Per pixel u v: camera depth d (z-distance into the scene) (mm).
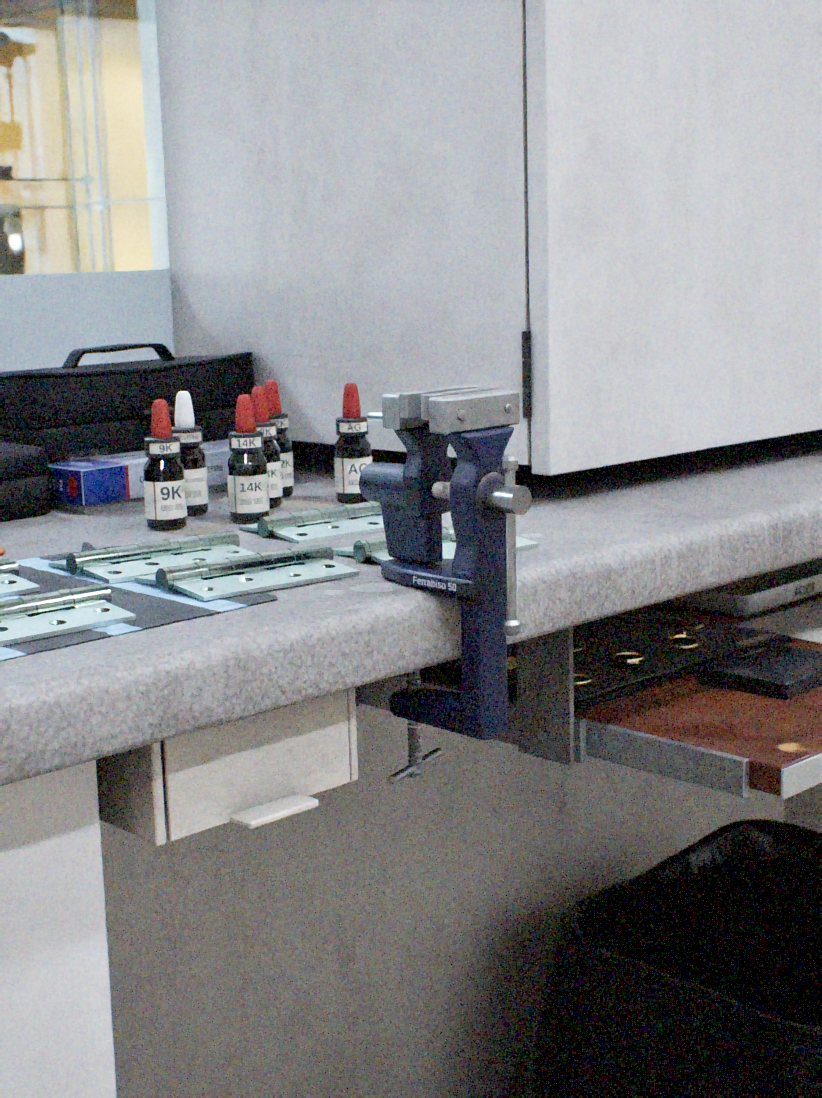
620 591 951
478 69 1079
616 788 1861
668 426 1165
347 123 1177
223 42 1263
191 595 839
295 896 1534
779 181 1219
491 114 1077
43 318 1282
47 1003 753
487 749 1699
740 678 1078
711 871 1753
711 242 1173
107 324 1323
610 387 1117
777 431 1255
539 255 1065
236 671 757
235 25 1249
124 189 3207
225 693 754
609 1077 1511
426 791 1642
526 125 1061
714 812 2004
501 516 835
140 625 784
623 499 1121
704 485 1173
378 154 1158
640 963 1498
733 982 1784
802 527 1078
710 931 1756
